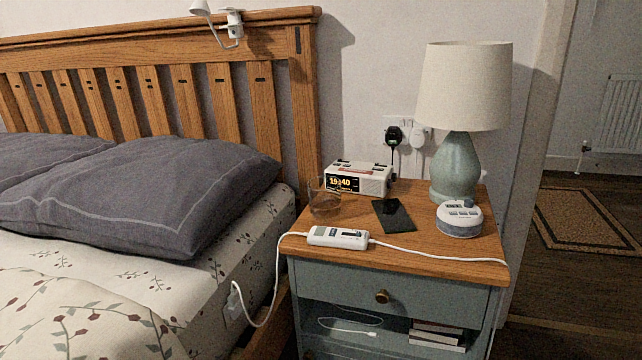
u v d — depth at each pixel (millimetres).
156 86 1132
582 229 1650
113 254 751
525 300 1273
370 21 904
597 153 2206
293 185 1199
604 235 1593
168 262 717
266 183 947
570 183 2125
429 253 687
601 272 1378
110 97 1295
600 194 1973
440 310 694
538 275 1391
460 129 713
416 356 773
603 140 2112
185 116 1146
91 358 415
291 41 917
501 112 706
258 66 991
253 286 834
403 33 891
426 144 984
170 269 694
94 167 808
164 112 1167
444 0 831
